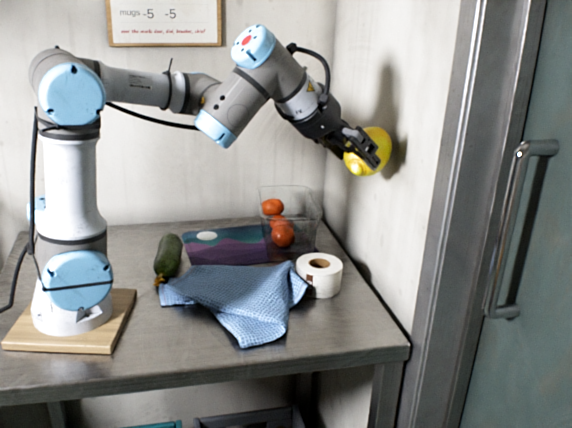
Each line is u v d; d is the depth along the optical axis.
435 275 0.839
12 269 1.109
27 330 0.900
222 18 1.175
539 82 0.713
